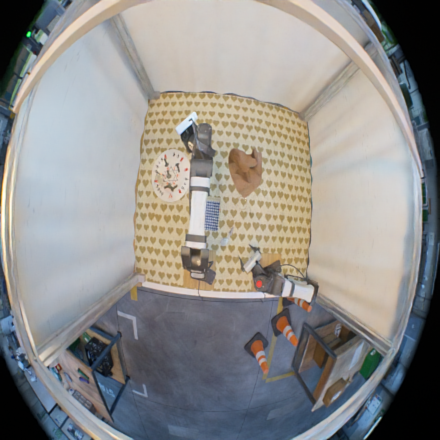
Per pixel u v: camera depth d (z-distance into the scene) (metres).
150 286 0.950
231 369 1.756
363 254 0.438
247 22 0.428
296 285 0.674
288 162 0.947
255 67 0.686
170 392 1.756
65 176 0.341
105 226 0.622
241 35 0.505
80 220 0.444
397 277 0.196
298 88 0.731
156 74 0.776
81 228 0.447
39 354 0.120
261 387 1.756
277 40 0.471
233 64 0.696
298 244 0.947
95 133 0.472
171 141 0.947
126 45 0.477
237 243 0.947
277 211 0.947
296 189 0.947
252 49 0.568
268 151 0.947
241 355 1.756
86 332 1.571
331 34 0.066
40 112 0.172
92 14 0.058
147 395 1.756
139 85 0.775
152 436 1.756
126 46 0.482
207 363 1.756
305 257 0.947
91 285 0.493
